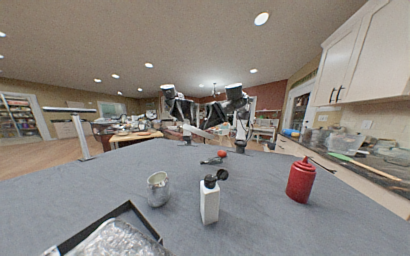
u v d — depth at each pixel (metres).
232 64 1.893
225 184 0.365
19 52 1.556
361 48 0.697
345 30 0.824
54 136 3.349
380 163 0.462
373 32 0.642
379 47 0.605
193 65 1.937
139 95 4.871
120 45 1.391
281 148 1.155
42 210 0.262
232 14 0.959
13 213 0.254
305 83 1.800
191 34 1.197
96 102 4.231
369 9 0.666
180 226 0.226
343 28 0.827
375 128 0.812
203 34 1.197
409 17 0.501
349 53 0.774
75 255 0.080
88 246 0.087
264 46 1.399
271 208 0.271
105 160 0.554
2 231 0.215
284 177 0.408
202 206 0.233
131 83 3.045
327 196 0.312
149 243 0.103
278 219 0.242
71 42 1.337
